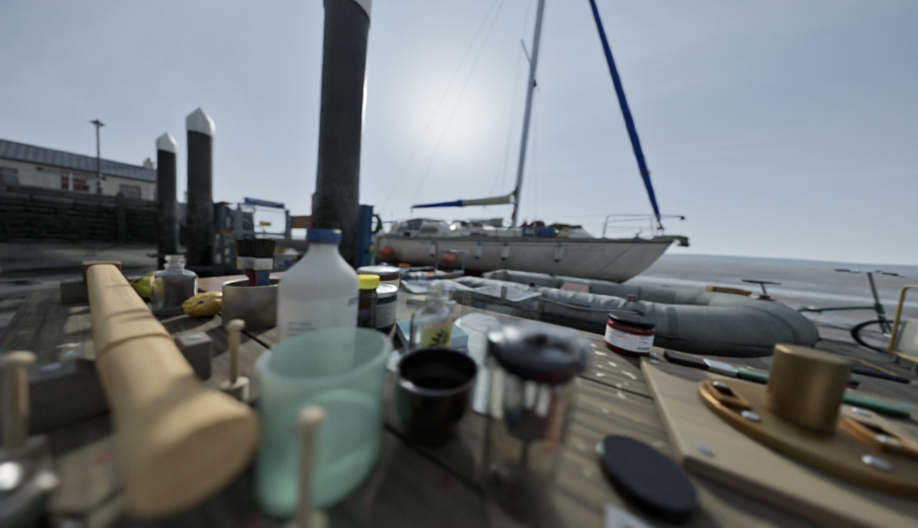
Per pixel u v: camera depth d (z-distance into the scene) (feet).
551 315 4.966
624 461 0.562
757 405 0.742
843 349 6.933
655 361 1.084
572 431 0.696
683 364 1.156
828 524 0.476
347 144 7.021
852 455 0.566
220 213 18.485
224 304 1.250
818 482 0.532
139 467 0.266
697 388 0.888
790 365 0.678
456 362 0.772
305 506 0.360
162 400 0.384
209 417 0.319
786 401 0.679
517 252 15.242
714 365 1.109
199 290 2.024
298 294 0.739
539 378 0.406
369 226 8.950
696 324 3.929
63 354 0.947
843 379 0.621
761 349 3.693
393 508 0.469
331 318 0.785
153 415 0.349
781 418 0.686
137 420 0.352
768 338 3.673
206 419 0.315
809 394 0.647
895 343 6.788
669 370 1.016
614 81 15.192
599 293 7.160
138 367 0.526
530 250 14.984
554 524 0.458
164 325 1.284
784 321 3.867
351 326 0.867
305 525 0.364
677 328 3.971
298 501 0.358
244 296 1.244
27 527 0.290
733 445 0.624
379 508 0.468
